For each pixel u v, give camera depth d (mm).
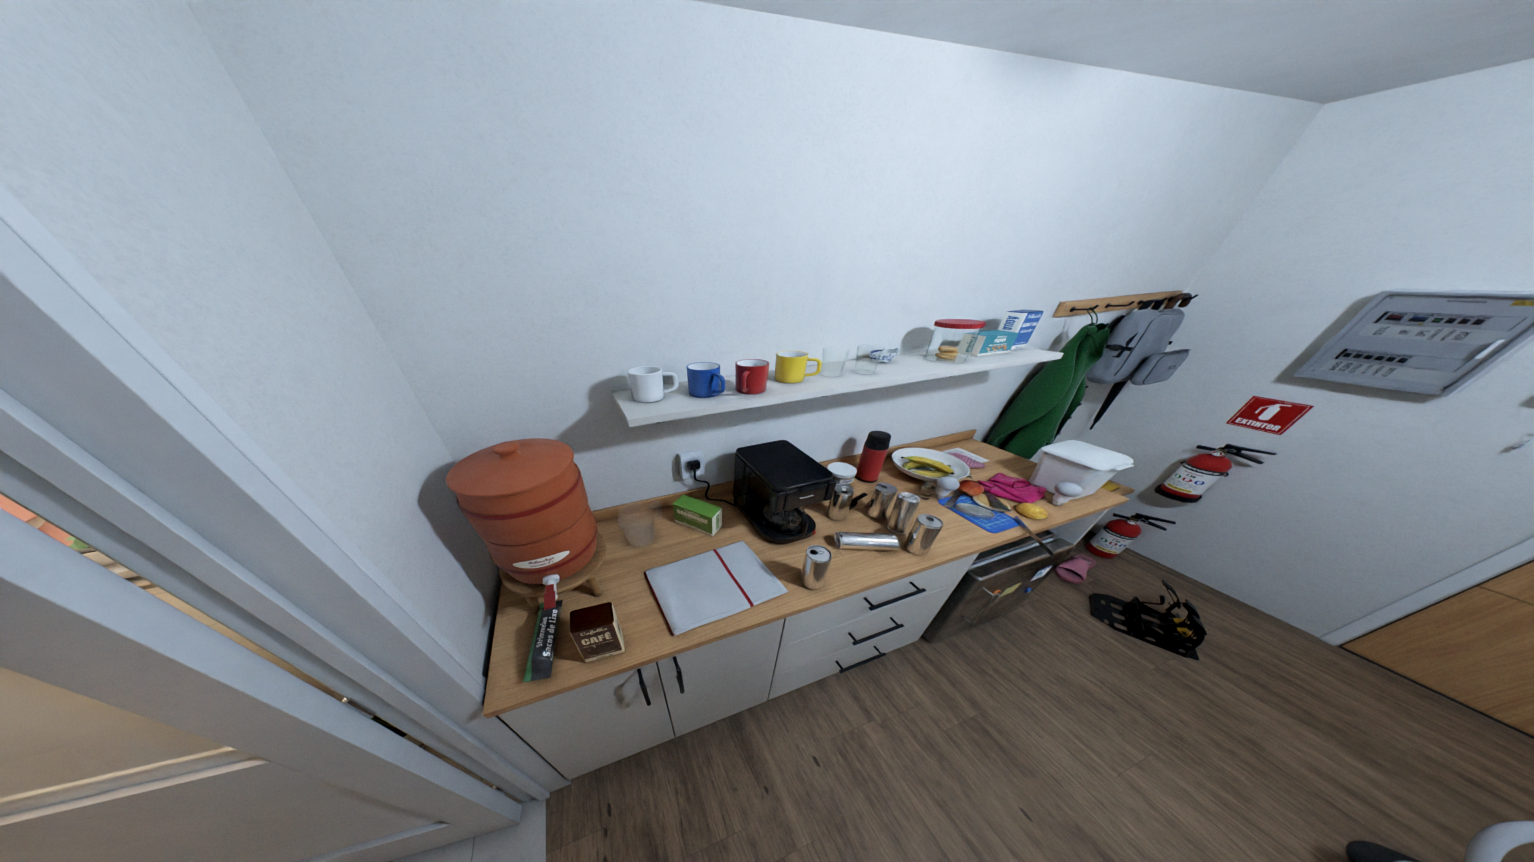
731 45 636
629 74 616
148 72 378
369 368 642
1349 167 1144
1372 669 1301
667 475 1166
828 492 951
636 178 700
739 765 1122
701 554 1010
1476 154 989
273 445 406
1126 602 1580
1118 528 1729
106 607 336
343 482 500
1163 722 1180
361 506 524
